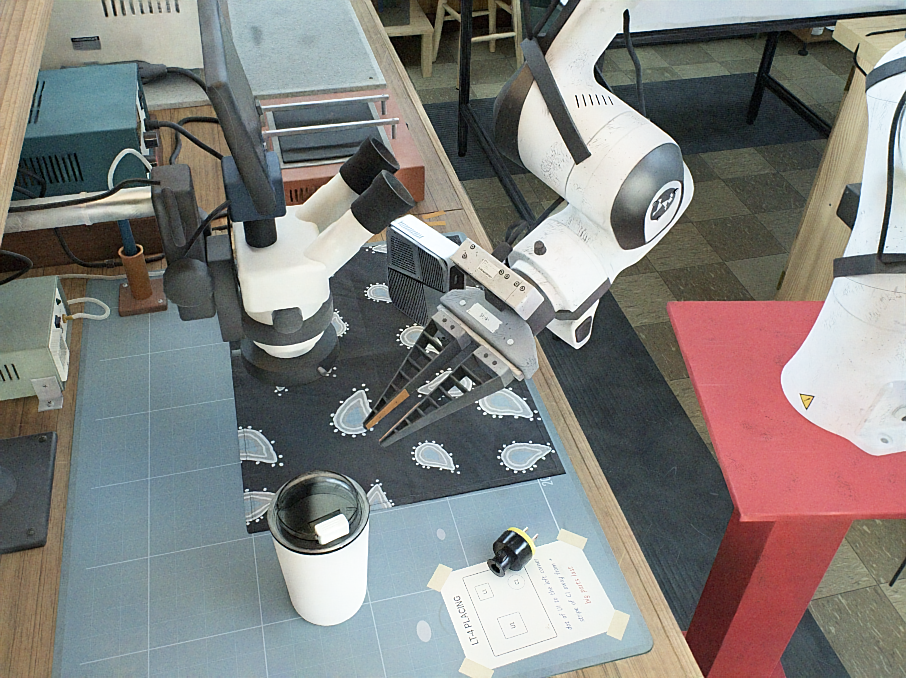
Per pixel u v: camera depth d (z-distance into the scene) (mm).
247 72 1638
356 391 1025
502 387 782
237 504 901
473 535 879
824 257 2176
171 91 1573
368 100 1379
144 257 1219
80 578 832
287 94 1585
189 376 1040
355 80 1624
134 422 983
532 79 750
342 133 1338
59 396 1010
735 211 2989
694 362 1043
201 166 1405
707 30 1945
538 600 825
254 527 878
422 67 3689
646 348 2452
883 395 908
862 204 862
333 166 1279
